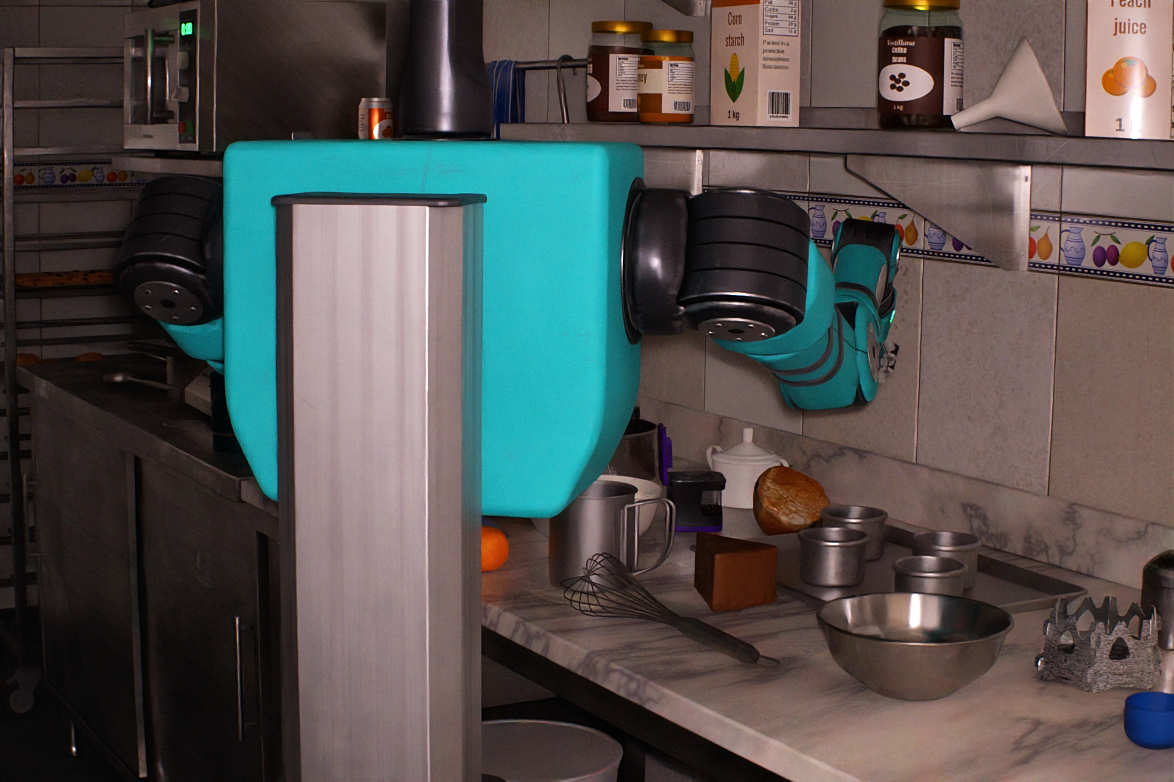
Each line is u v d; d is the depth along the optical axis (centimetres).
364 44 363.1
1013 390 231.6
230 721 300.7
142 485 334.5
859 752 154.9
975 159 189.4
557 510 134.0
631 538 208.9
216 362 155.6
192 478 289.6
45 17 468.6
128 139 388.6
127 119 388.6
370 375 123.8
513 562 222.1
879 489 251.0
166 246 143.2
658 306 137.3
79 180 479.9
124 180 486.3
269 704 279.2
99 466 350.5
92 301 486.5
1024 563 223.9
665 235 136.4
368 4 362.3
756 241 135.6
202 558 306.7
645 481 234.6
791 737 158.8
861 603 179.1
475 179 131.2
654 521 246.3
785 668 179.6
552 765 261.2
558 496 133.5
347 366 124.0
